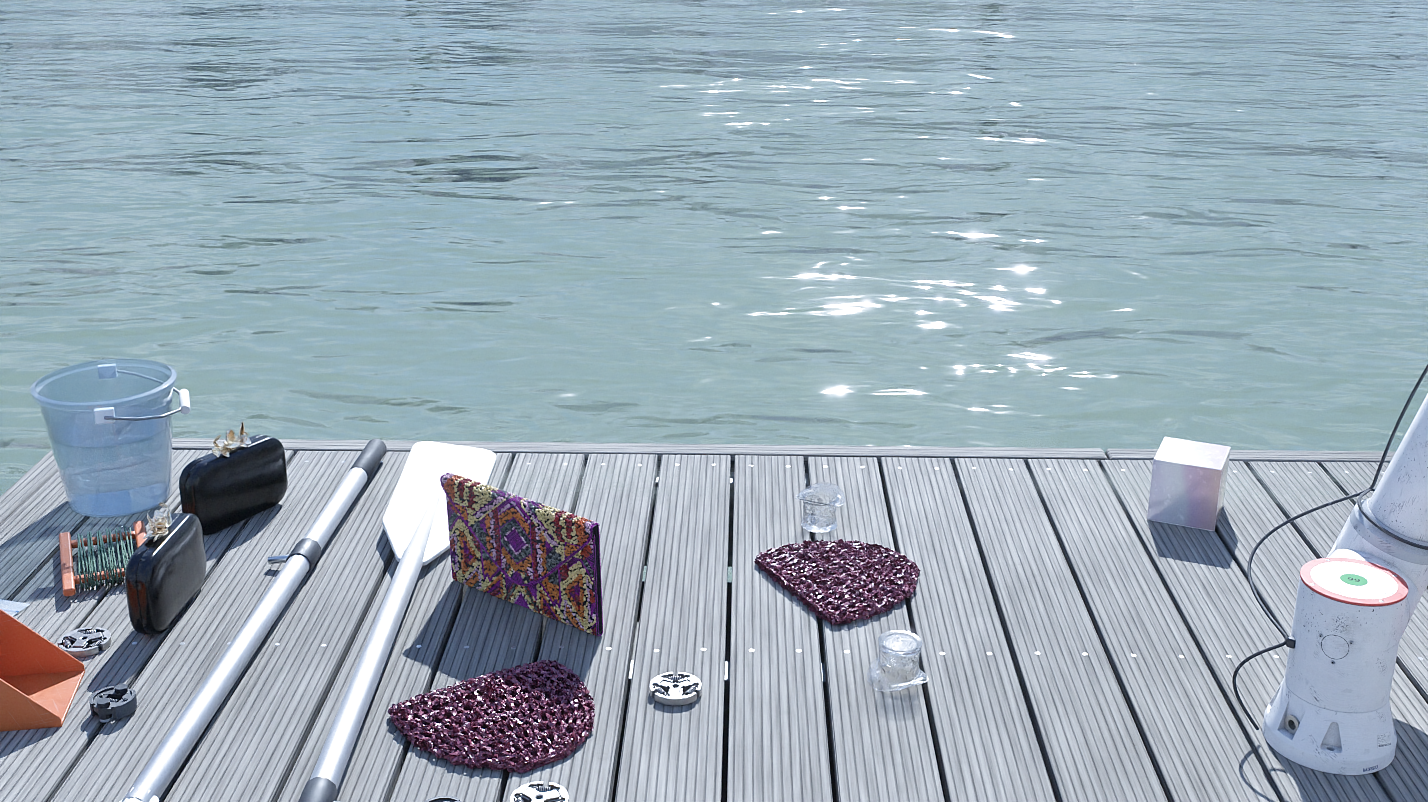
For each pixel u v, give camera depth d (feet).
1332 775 5.900
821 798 5.738
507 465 8.657
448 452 8.634
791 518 8.014
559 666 6.523
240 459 7.815
